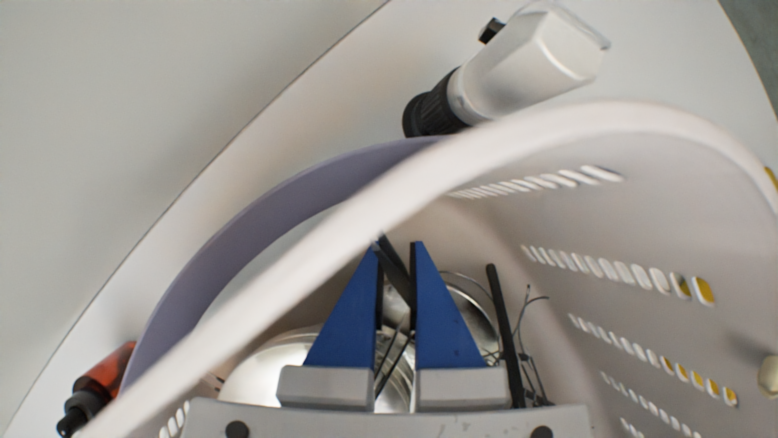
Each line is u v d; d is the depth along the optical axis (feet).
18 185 0.314
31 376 0.841
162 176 0.649
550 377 0.820
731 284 0.203
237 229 0.603
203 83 0.490
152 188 0.654
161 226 0.827
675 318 0.318
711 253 0.213
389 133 0.781
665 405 0.444
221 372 0.822
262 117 0.787
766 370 0.167
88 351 0.880
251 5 0.406
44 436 0.937
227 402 0.348
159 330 0.610
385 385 0.636
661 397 0.448
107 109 0.359
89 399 0.628
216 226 0.821
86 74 0.286
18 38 0.187
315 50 0.712
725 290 0.214
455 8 0.736
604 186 0.270
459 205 0.709
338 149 0.790
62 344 0.883
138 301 0.853
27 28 0.187
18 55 0.199
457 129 0.531
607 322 0.507
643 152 0.167
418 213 0.769
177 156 0.632
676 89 0.719
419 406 0.356
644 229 0.285
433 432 0.308
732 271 0.196
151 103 0.425
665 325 0.347
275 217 0.616
